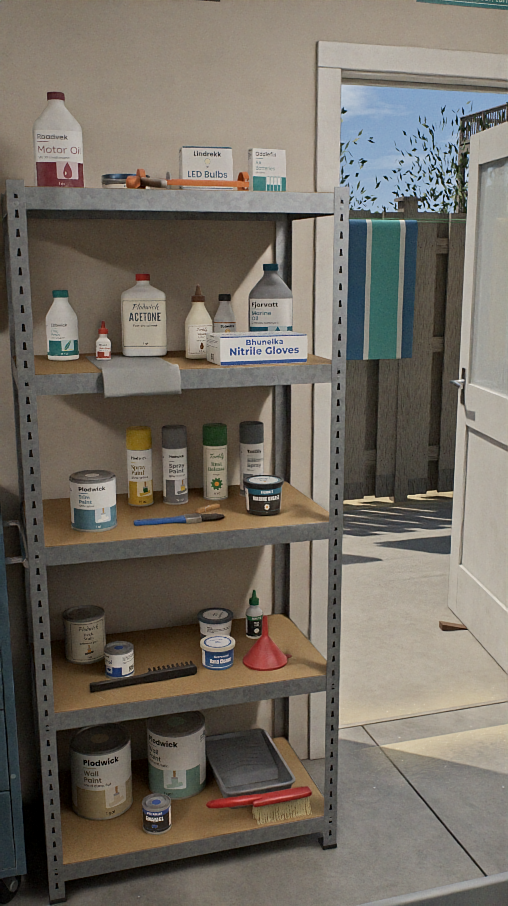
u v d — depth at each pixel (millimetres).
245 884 2223
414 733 2933
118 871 2271
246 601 2612
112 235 2283
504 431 3297
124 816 2332
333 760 2302
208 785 2469
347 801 2564
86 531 2070
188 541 2061
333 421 2101
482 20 2447
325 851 2347
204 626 2398
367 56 2362
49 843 2119
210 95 2280
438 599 4093
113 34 2183
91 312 2309
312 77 2346
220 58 2268
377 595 4144
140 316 2181
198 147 2125
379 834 2416
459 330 5616
